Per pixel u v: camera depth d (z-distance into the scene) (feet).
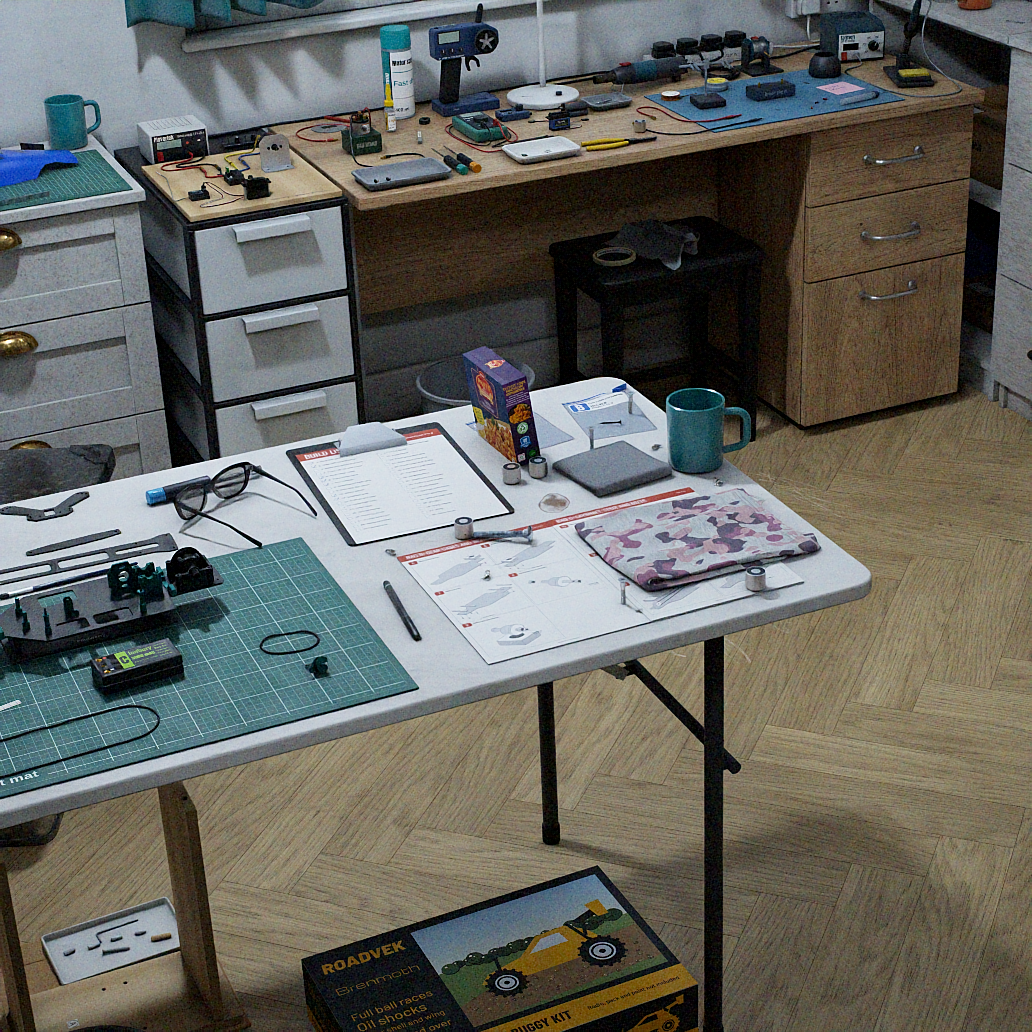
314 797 11.361
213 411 13.208
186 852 9.308
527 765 11.558
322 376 13.427
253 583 8.461
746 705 12.024
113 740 7.441
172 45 14.080
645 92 14.894
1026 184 14.619
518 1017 8.987
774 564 8.426
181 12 13.460
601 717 11.971
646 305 16.472
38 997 9.839
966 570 13.368
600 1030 8.998
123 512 9.120
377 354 15.665
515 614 8.149
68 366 13.200
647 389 16.198
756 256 14.541
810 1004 9.675
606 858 10.755
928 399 15.793
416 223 14.719
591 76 15.346
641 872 10.636
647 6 15.423
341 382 13.825
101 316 13.129
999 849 10.688
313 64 14.543
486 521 8.898
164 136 13.669
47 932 10.391
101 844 11.048
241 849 10.956
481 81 15.118
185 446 14.082
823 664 12.398
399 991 9.173
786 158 14.587
